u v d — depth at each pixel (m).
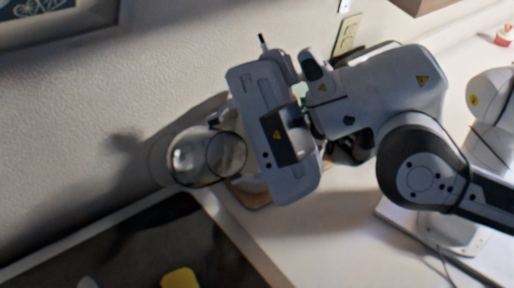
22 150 0.872
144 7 0.900
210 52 1.072
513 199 0.716
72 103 0.895
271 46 1.206
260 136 0.779
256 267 1.059
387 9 1.506
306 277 1.082
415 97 0.764
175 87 1.051
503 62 1.954
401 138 0.696
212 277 1.019
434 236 1.219
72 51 0.844
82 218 1.052
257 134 0.779
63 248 0.991
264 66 0.779
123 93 0.963
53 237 1.021
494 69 1.137
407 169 0.678
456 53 1.917
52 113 0.877
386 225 1.235
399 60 0.765
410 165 0.677
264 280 1.042
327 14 1.303
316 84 0.762
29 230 0.970
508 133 1.203
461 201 0.697
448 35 1.867
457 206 0.698
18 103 0.823
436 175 0.681
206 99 1.137
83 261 0.981
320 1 1.254
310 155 0.770
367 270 1.131
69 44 0.801
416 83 0.757
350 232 1.194
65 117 0.899
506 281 1.186
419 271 1.163
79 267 0.971
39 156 0.902
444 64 1.839
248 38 1.134
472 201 0.704
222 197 1.179
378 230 1.219
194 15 0.990
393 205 1.270
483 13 2.006
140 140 1.057
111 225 1.050
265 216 1.169
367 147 1.335
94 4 0.806
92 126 0.951
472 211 0.708
